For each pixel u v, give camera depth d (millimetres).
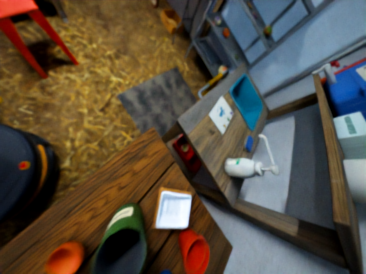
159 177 332
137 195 292
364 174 197
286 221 302
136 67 1262
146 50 1385
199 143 457
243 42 1358
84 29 1076
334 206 179
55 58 903
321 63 928
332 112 391
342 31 754
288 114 829
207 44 1562
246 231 443
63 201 222
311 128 577
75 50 994
